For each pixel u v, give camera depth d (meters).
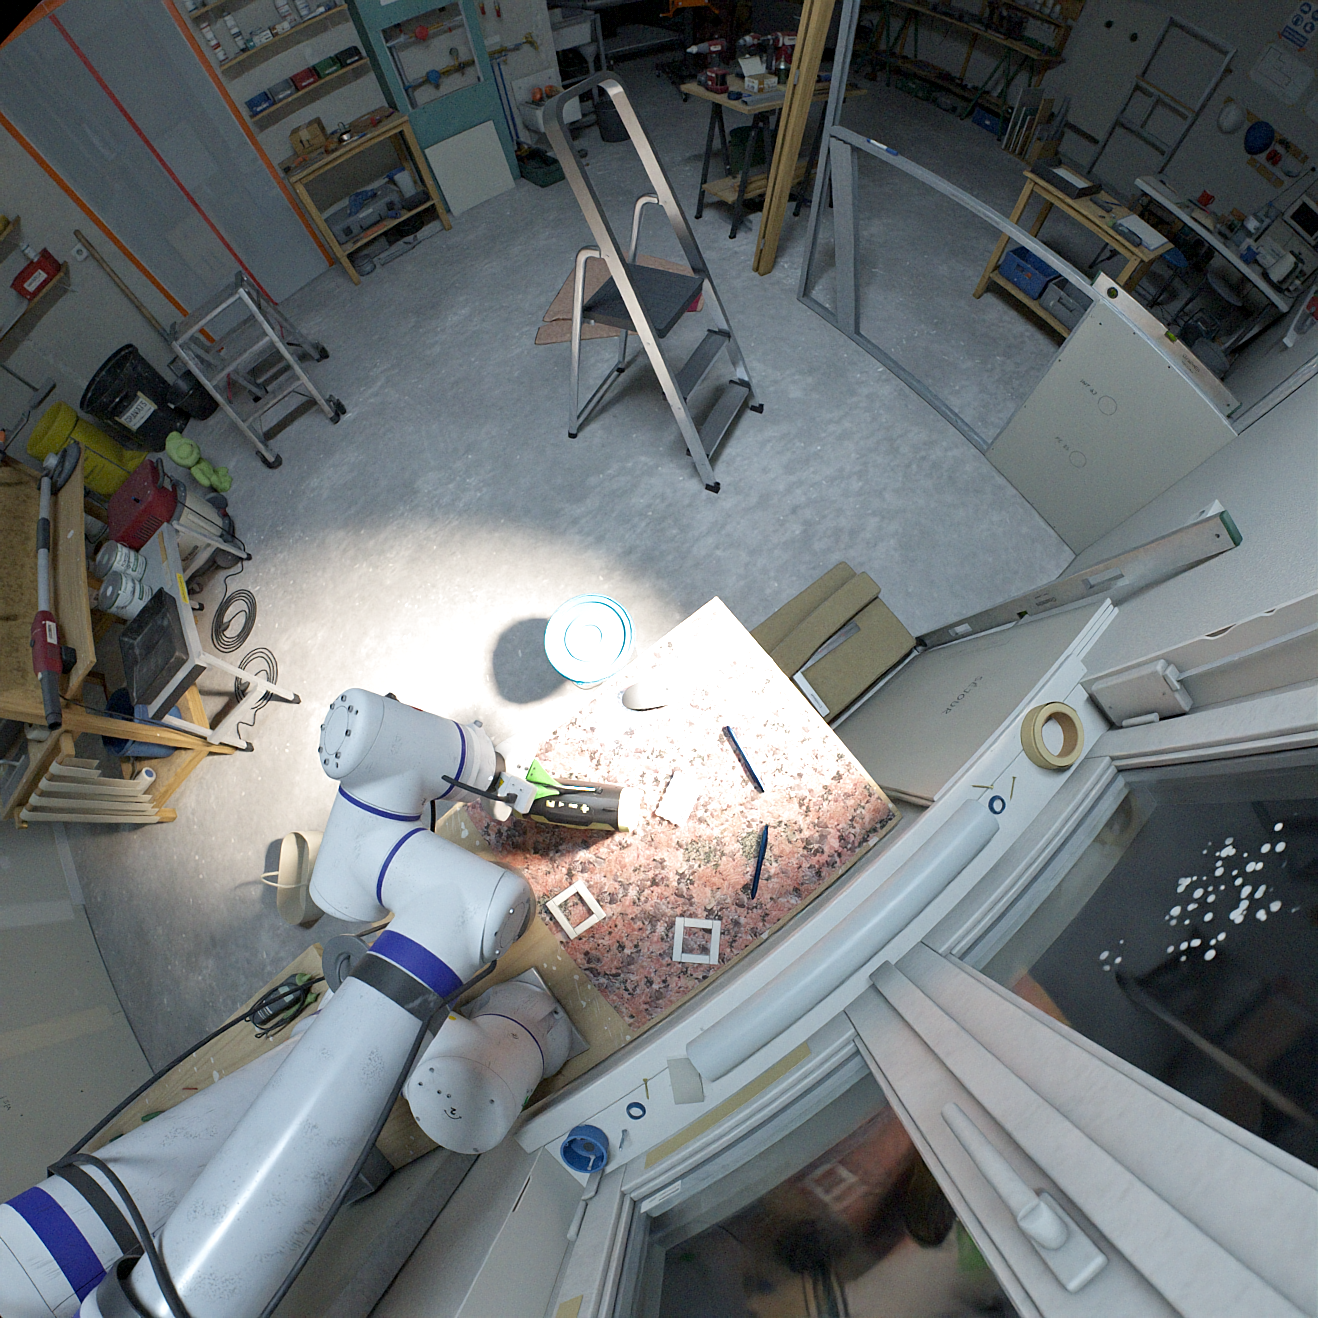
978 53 2.581
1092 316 1.150
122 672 1.305
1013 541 1.871
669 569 1.814
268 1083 0.244
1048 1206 0.175
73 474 1.060
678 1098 0.608
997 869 0.655
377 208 2.018
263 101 1.235
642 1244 0.423
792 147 1.476
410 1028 0.329
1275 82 1.195
